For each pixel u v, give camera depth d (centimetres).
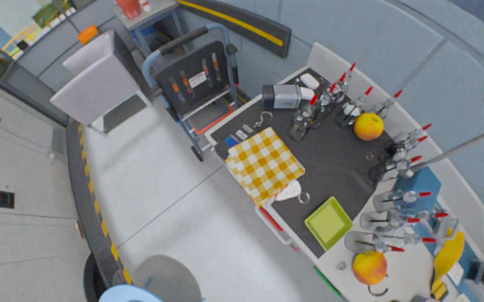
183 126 87.1
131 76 112.4
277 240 102.2
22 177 73.7
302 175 35.3
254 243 102.7
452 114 19.9
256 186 34.3
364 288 23.9
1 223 45.6
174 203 116.7
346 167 35.0
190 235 107.1
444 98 20.2
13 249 45.2
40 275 51.3
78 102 96.2
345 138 37.9
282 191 33.1
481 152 16.6
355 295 23.6
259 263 97.0
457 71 15.6
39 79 128.8
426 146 27.8
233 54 64.0
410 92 26.9
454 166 23.2
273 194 32.4
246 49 73.0
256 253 99.9
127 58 118.3
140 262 99.4
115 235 107.8
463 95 16.4
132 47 205.7
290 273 92.3
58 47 125.3
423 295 19.8
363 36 28.8
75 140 151.4
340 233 28.5
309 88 44.8
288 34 45.7
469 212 21.1
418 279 21.8
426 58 19.7
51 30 105.8
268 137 37.8
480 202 18.5
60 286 58.1
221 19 65.7
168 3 82.6
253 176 35.2
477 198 19.0
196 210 114.0
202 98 81.6
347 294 24.0
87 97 98.9
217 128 41.5
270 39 53.2
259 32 54.6
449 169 23.8
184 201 117.0
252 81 90.4
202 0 64.0
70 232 94.2
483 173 17.2
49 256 64.4
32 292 41.4
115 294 53.8
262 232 105.2
